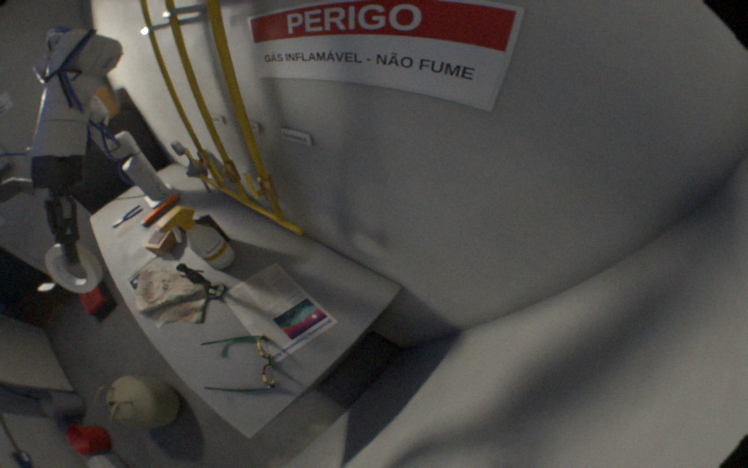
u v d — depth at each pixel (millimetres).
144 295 480
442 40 124
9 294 984
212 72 294
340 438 583
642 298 115
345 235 511
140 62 376
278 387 389
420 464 188
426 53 141
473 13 90
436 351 622
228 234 641
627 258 160
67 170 150
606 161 124
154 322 455
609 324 138
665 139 73
